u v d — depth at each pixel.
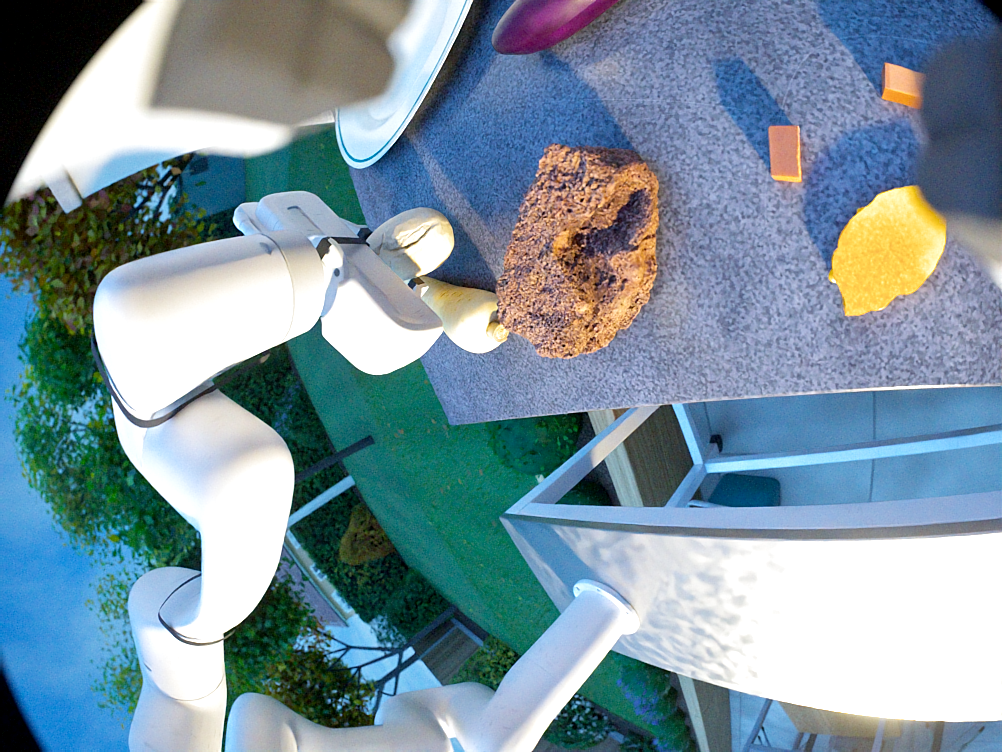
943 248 0.083
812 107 0.093
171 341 0.081
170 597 0.121
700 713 1.656
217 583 0.111
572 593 0.583
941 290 0.097
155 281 0.068
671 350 0.230
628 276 0.186
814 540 0.233
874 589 0.205
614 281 0.194
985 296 0.079
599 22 0.117
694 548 0.331
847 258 0.121
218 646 0.152
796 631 0.286
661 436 1.162
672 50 0.112
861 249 0.114
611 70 0.138
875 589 0.205
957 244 0.080
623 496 1.119
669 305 0.214
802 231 0.136
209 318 0.098
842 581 0.227
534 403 0.359
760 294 0.171
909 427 0.714
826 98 0.085
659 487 1.151
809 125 0.100
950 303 0.096
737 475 1.225
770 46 0.082
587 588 0.511
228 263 0.104
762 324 0.180
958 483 0.632
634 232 0.166
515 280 0.210
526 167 0.218
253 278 0.119
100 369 0.064
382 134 0.261
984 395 0.497
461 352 0.402
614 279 0.193
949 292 0.094
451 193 0.279
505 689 0.376
